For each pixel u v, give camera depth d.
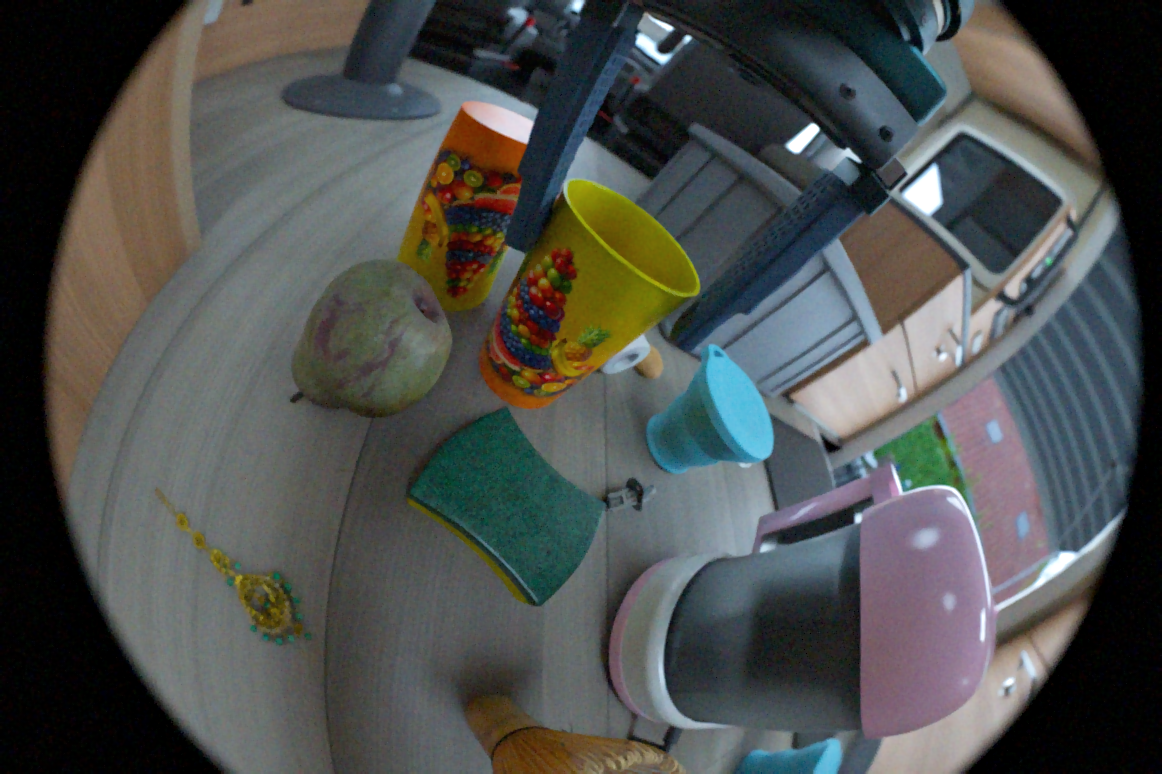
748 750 0.109
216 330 0.089
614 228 0.172
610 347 0.150
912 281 0.334
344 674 0.061
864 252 0.430
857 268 0.440
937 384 0.503
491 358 0.180
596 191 0.149
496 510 0.130
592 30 0.053
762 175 0.263
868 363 0.432
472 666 0.098
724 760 0.098
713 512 0.253
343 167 0.203
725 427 0.182
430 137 0.317
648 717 0.100
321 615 0.072
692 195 0.392
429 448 0.151
